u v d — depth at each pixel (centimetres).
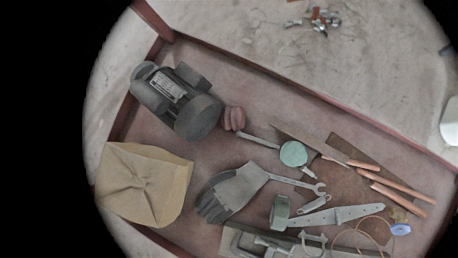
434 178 47.9
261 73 50.0
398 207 47.1
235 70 50.0
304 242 43.4
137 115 49.2
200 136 41.2
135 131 48.9
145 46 71.5
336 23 69.5
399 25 72.0
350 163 46.5
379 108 69.3
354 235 44.4
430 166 48.2
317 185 46.9
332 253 43.0
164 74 38.1
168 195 38.9
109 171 36.9
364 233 43.7
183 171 41.4
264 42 71.3
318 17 70.0
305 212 45.6
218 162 48.4
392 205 47.1
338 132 48.9
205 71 50.0
